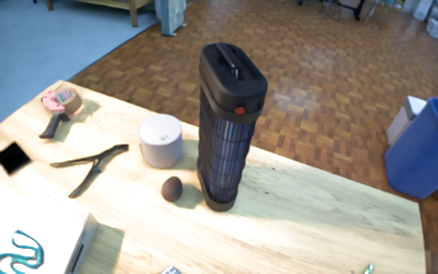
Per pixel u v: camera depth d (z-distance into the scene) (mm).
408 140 1578
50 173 660
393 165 1683
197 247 565
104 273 500
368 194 714
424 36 4484
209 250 563
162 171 707
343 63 2970
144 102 2065
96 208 605
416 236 620
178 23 3250
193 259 545
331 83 2586
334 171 1725
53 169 671
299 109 2200
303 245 590
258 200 670
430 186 1490
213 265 540
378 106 2378
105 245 543
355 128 2090
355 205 683
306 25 3797
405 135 1640
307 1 4893
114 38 2869
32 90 2052
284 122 2053
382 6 5717
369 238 612
